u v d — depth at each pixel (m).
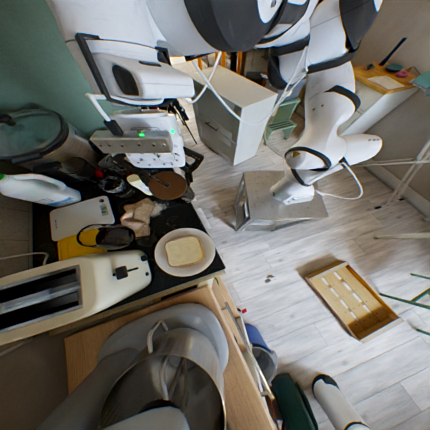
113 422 0.233
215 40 0.141
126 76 0.126
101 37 0.119
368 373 0.963
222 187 1.594
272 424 0.336
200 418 0.262
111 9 0.112
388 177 1.506
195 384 0.312
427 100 1.083
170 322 0.385
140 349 0.364
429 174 1.254
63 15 0.113
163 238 0.467
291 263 1.255
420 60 1.028
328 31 0.277
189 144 1.879
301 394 0.861
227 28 0.128
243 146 1.439
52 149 0.429
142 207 0.496
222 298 0.748
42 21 0.374
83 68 0.140
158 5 0.133
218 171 1.686
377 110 1.179
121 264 0.336
